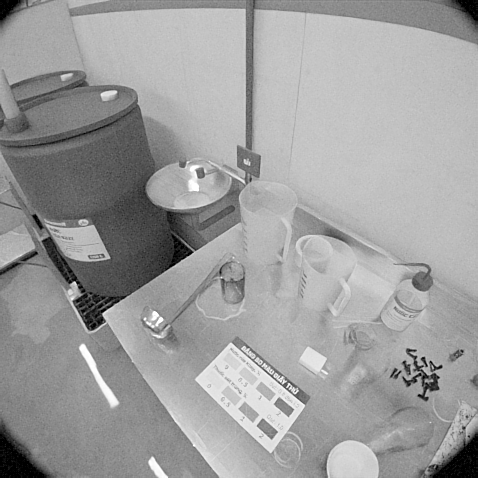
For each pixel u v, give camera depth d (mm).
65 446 1104
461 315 591
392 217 692
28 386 1299
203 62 918
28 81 1507
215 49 847
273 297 692
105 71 1548
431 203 598
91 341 1510
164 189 1038
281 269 757
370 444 450
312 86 676
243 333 623
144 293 705
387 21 478
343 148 701
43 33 1495
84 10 1368
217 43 828
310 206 890
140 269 1350
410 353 569
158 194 1000
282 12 625
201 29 844
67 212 1004
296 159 836
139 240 1255
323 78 644
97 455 1092
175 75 1071
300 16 600
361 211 755
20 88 1416
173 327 636
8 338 1496
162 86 1180
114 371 1389
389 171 640
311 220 819
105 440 1143
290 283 723
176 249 1690
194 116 1116
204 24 824
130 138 1015
